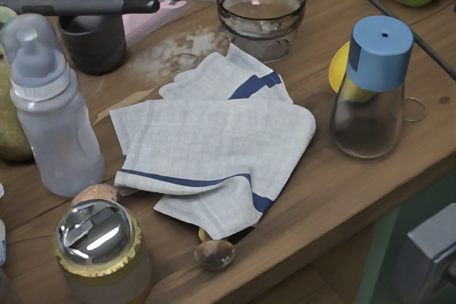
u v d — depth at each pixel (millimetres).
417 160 587
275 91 629
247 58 653
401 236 668
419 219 667
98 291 458
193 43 695
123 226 448
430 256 650
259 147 582
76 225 447
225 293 507
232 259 510
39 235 543
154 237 540
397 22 515
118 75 665
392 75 509
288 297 829
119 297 471
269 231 542
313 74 664
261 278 525
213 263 500
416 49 683
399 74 512
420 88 646
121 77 663
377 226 660
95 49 631
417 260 672
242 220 523
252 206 535
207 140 579
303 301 825
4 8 516
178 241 537
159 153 580
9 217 555
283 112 584
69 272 446
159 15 726
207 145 578
